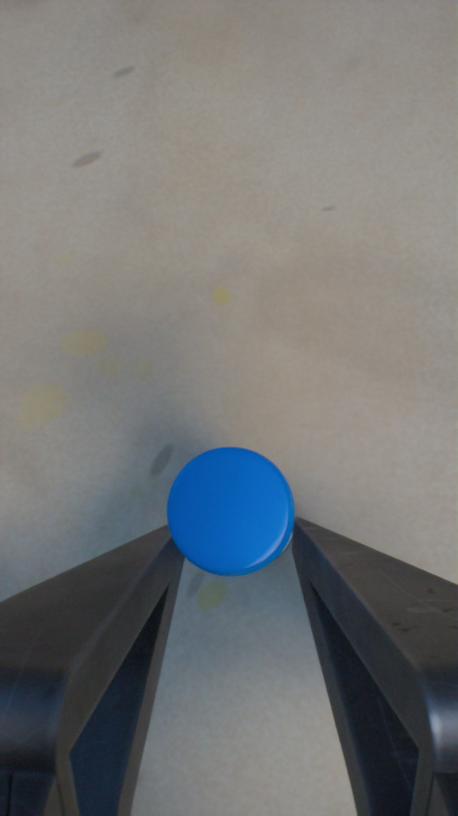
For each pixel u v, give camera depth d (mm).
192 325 227
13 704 66
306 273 226
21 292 239
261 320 224
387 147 235
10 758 65
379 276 223
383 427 209
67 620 83
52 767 65
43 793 63
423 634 76
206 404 219
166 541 122
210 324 226
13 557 214
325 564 109
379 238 226
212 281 230
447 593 89
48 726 65
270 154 240
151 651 112
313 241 229
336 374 216
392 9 250
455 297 217
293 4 256
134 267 236
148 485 215
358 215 229
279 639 197
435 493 202
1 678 68
